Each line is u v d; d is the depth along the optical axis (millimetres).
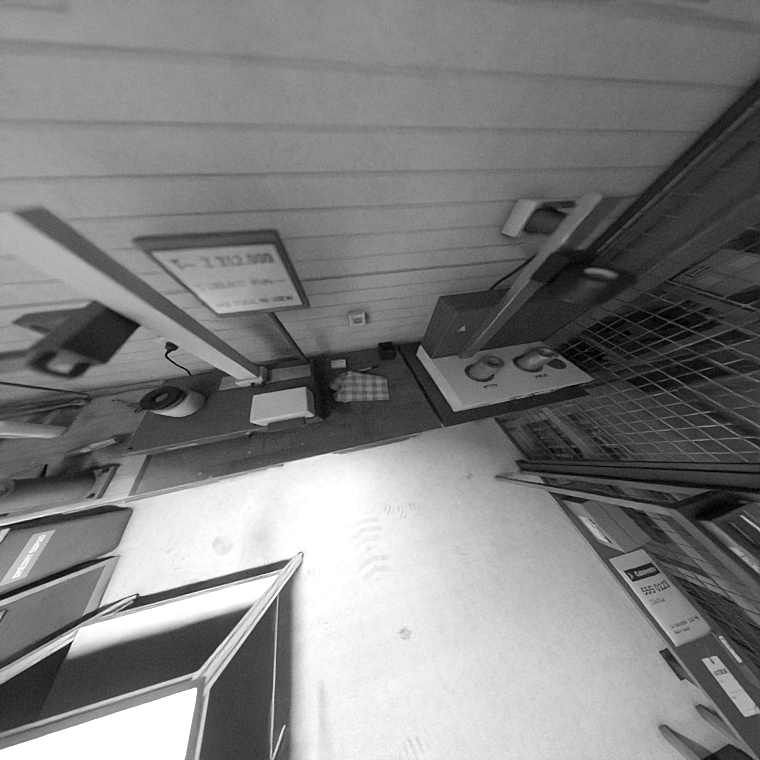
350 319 731
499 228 558
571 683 785
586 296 342
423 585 967
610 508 784
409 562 1022
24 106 258
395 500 1208
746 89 397
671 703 755
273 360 928
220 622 765
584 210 319
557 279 370
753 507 488
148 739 384
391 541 1079
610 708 749
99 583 948
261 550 1057
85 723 396
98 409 761
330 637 863
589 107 372
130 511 1164
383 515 1158
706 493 544
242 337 742
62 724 403
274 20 242
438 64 295
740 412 1497
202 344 484
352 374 832
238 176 358
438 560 1027
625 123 404
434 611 911
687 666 590
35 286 447
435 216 492
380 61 283
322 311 706
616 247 702
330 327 797
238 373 641
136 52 243
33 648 746
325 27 253
